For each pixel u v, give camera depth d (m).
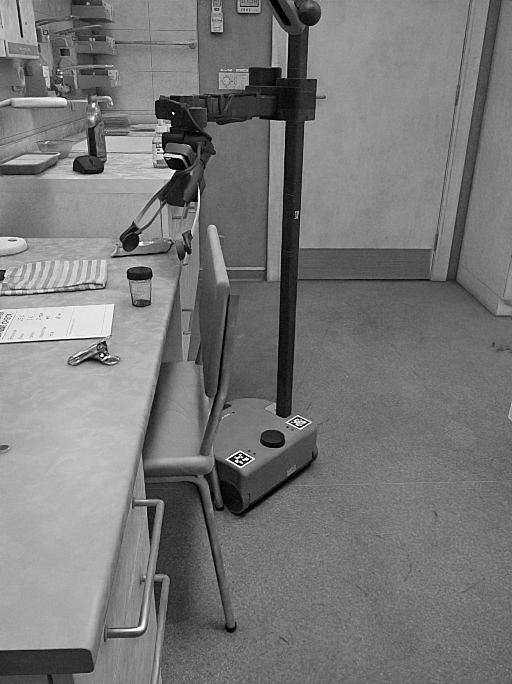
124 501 0.600
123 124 2.879
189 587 1.416
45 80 1.923
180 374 1.400
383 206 3.360
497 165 3.013
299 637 1.294
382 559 1.507
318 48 2.993
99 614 0.476
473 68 3.058
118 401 0.774
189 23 2.910
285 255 1.607
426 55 3.033
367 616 1.347
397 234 3.435
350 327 2.886
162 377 1.385
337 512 1.667
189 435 1.166
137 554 0.800
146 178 1.547
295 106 1.410
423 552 1.532
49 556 0.526
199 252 3.424
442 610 1.365
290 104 1.416
